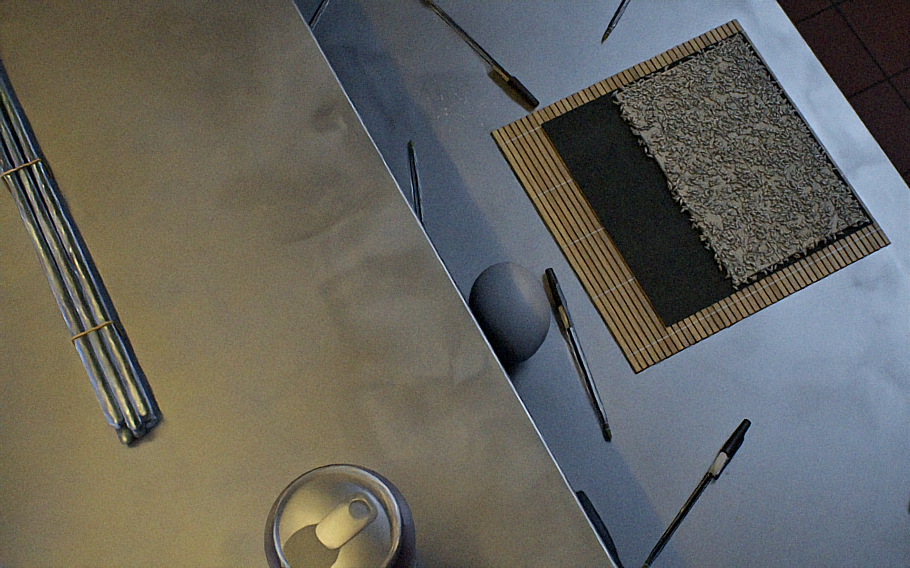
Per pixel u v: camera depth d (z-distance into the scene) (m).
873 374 1.125
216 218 0.674
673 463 1.096
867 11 2.261
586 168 1.182
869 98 2.204
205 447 0.634
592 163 1.184
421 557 0.618
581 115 1.200
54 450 0.632
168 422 0.638
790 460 1.099
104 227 0.672
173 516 0.623
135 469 0.630
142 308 0.657
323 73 0.704
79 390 0.643
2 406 0.639
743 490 1.090
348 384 0.646
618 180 1.179
